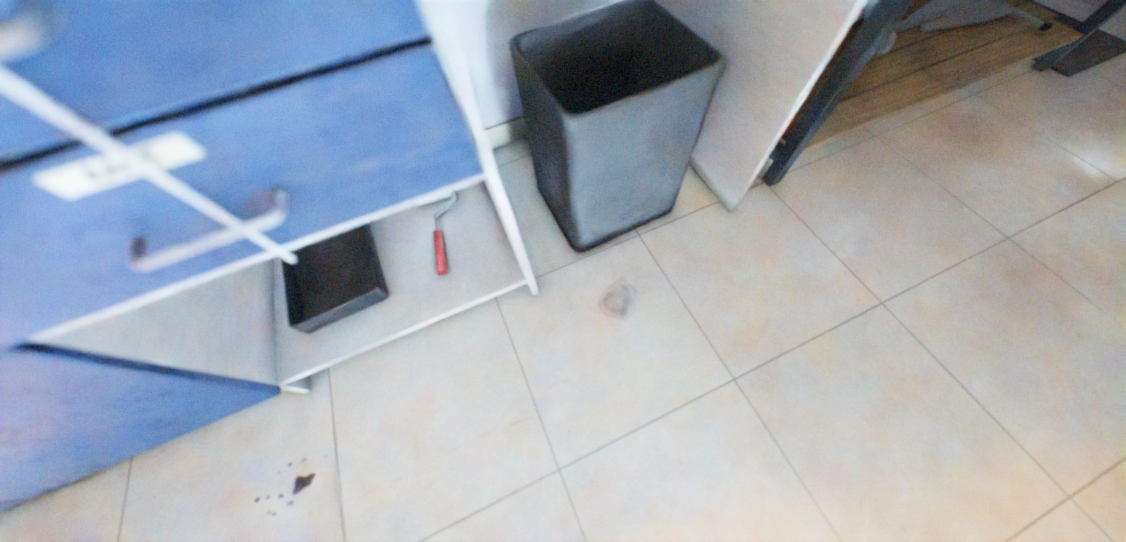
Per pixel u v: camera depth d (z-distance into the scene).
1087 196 0.983
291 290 0.804
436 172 0.439
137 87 0.261
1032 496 0.668
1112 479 0.674
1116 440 0.704
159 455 0.786
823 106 0.809
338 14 0.275
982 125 1.131
